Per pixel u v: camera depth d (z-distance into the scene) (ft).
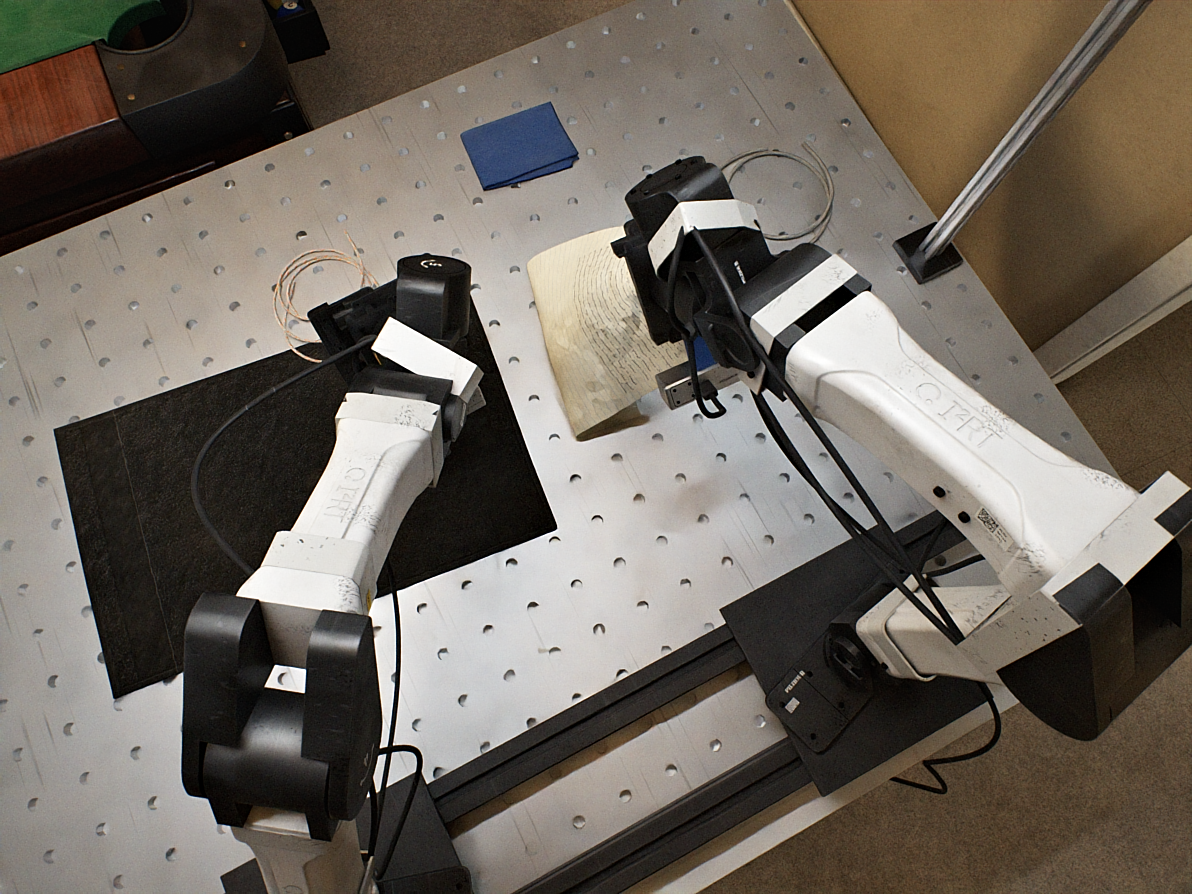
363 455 1.750
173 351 3.060
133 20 3.415
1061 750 5.039
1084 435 3.044
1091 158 4.302
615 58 3.466
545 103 3.371
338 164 3.296
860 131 3.391
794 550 2.902
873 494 2.964
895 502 2.958
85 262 3.153
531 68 3.443
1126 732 5.077
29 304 3.106
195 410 2.983
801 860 4.838
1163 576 1.317
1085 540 1.267
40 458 2.936
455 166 3.306
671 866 2.612
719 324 1.641
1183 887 4.841
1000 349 3.133
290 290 3.138
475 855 2.609
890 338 1.498
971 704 2.622
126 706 2.711
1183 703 5.132
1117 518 1.262
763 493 2.957
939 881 4.822
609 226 3.244
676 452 2.992
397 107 3.376
